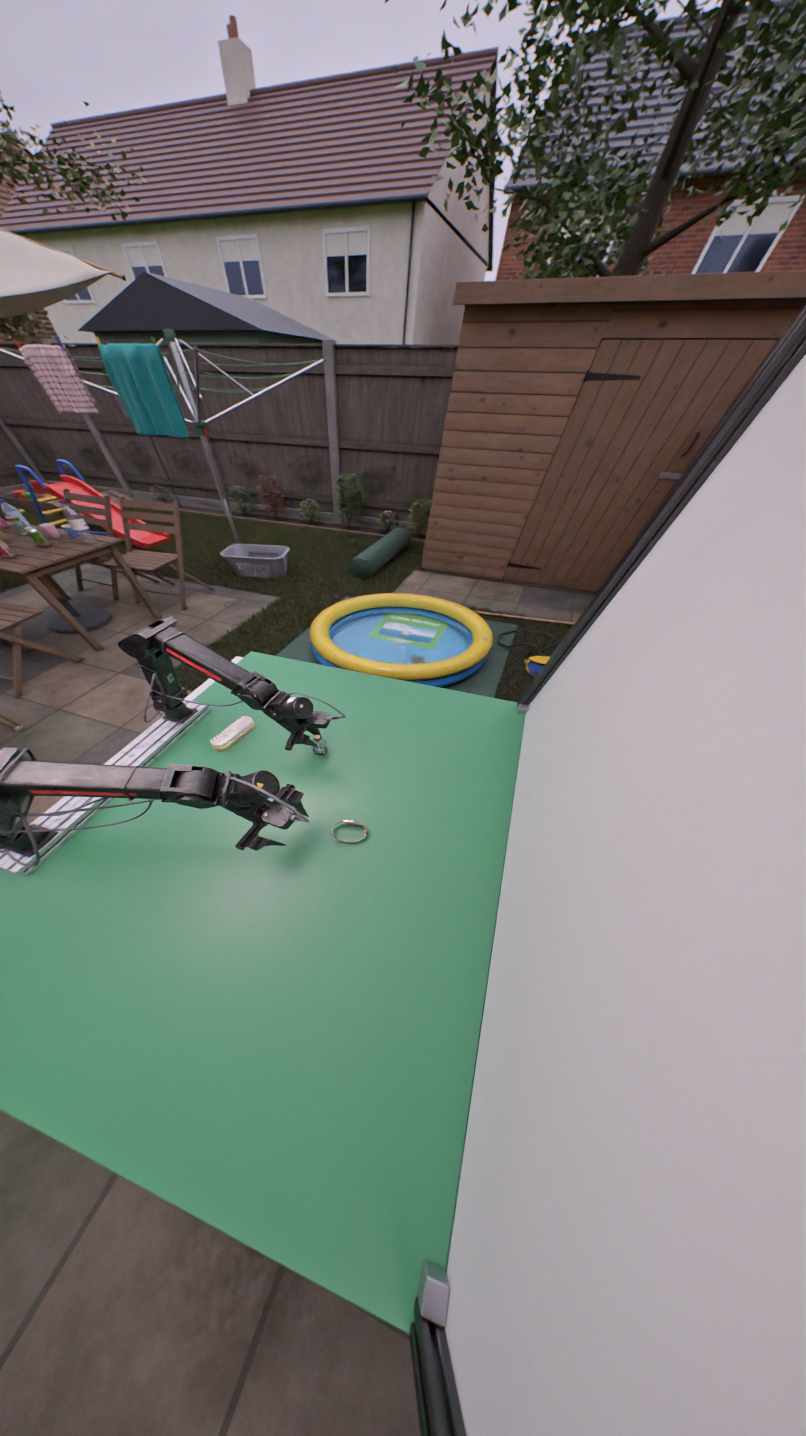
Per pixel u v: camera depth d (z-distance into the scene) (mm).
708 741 331
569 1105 326
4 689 2117
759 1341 163
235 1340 703
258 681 728
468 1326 343
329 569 3532
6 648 2428
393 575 3405
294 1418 651
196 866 740
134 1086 511
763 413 453
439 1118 494
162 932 652
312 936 652
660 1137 238
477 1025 566
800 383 403
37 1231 787
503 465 2615
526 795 788
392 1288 401
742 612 353
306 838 790
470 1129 478
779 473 379
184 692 921
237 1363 686
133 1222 798
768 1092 193
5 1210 806
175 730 972
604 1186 263
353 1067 529
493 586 3310
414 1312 387
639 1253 224
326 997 588
